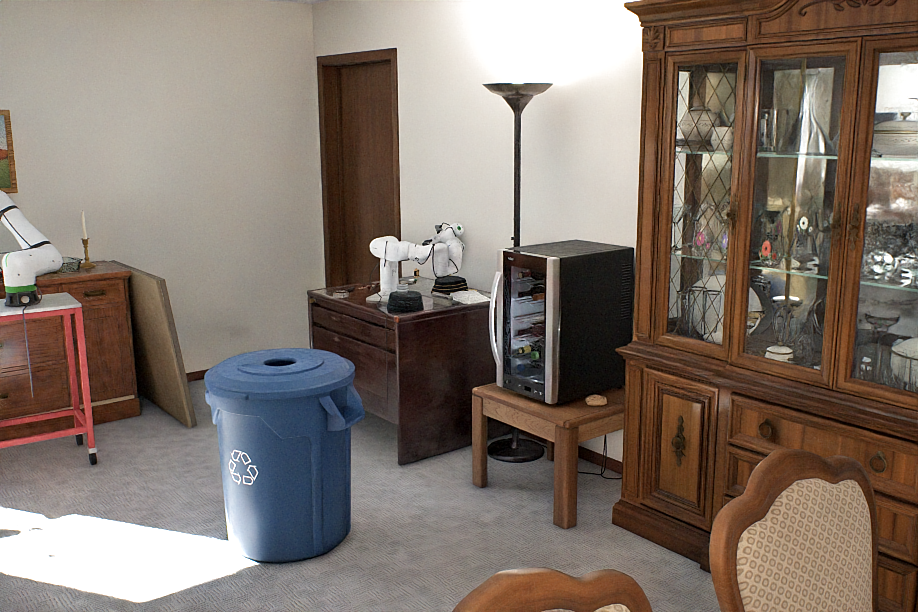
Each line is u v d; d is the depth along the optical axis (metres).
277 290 6.154
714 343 3.328
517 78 4.189
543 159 4.431
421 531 3.716
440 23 4.925
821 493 1.615
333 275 6.275
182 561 3.478
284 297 6.197
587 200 4.234
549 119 4.360
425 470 4.358
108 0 5.175
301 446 3.355
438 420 4.510
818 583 1.571
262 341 6.146
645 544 3.590
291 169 6.072
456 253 4.587
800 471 1.607
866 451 2.823
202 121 5.636
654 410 3.529
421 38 5.078
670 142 3.354
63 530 3.747
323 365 3.499
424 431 4.464
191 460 4.506
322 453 3.416
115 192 5.374
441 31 4.927
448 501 4.004
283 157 6.021
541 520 3.810
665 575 3.347
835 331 2.896
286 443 3.332
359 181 6.038
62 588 3.283
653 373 3.491
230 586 3.289
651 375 3.507
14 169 4.992
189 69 5.532
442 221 5.156
